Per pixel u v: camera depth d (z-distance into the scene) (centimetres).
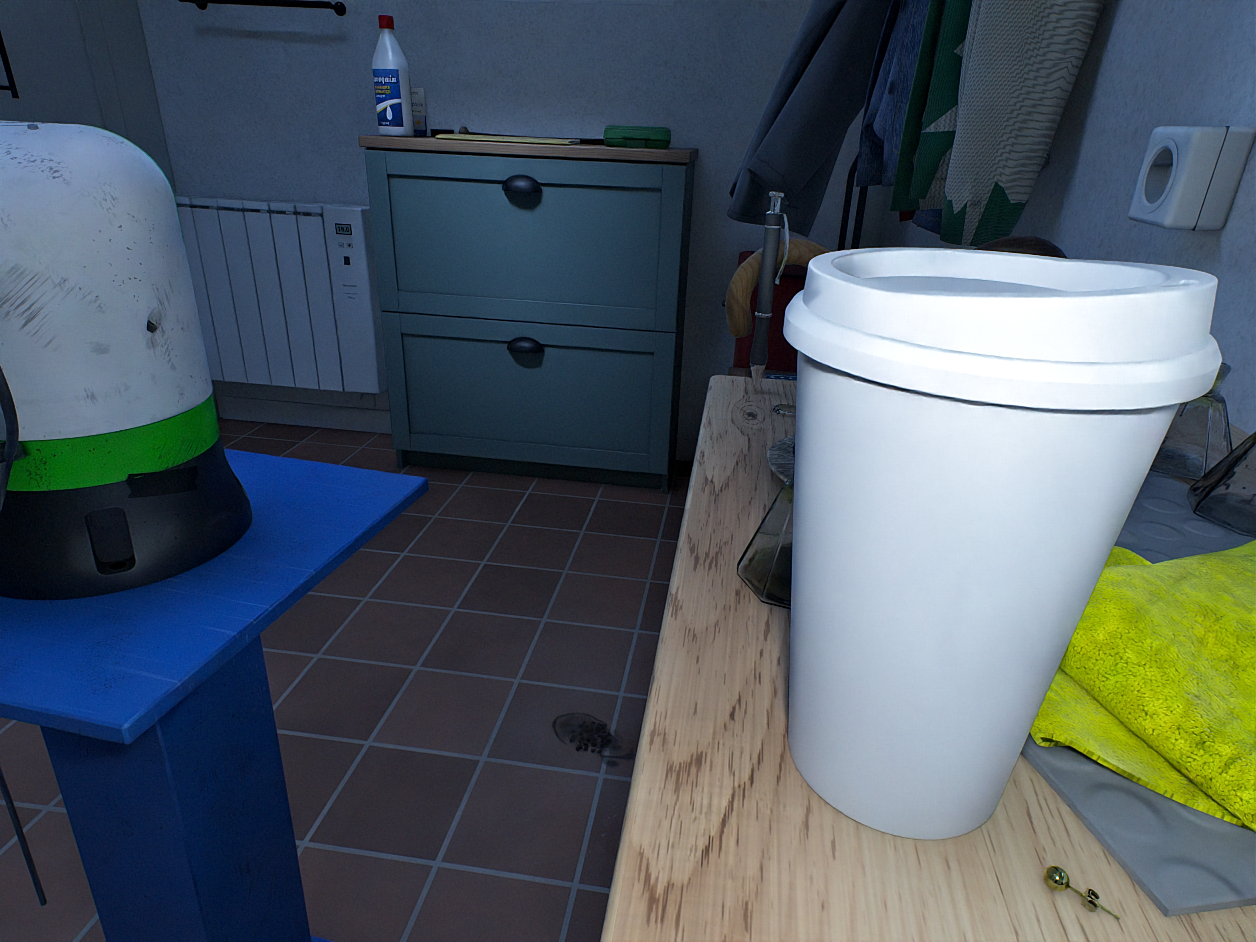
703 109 209.6
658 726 25.3
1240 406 56.8
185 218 232.0
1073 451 15.9
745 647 29.3
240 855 62.2
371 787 124.2
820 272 18.2
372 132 224.9
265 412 264.6
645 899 19.8
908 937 19.1
